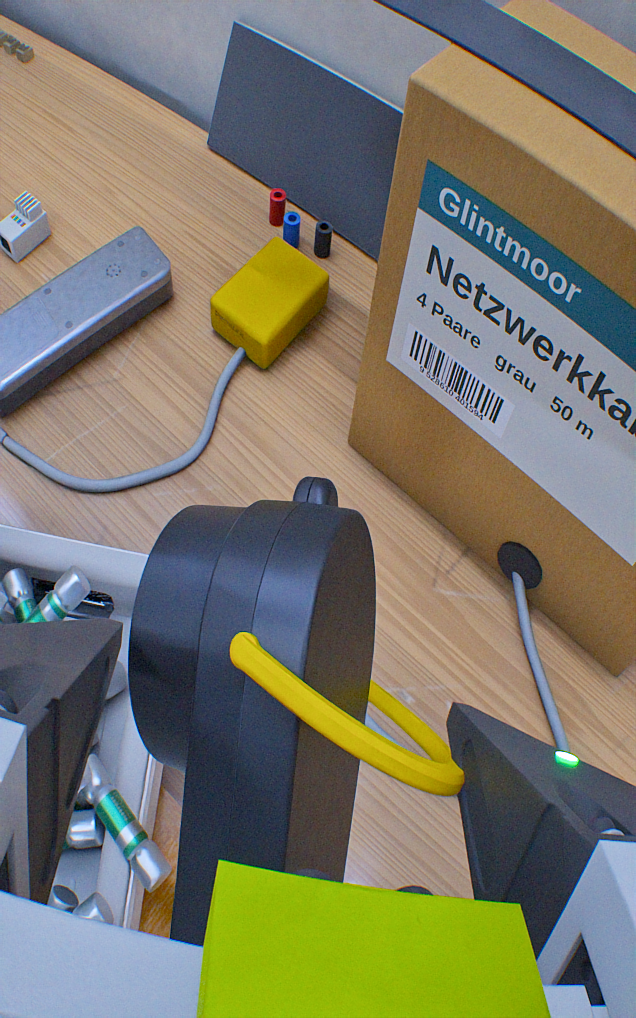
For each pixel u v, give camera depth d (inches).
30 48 22.15
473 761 5.04
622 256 8.28
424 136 9.36
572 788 4.06
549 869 3.58
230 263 17.91
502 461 12.33
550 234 8.89
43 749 3.28
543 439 11.26
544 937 3.39
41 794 3.34
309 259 16.78
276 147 18.76
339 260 18.31
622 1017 2.55
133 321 16.39
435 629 13.78
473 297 10.55
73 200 18.72
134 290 15.85
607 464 10.53
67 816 3.99
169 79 21.74
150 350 16.36
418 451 13.93
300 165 18.54
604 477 10.74
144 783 10.65
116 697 12.25
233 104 19.02
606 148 8.63
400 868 11.62
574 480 11.28
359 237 18.32
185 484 14.78
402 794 12.24
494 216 9.36
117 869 9.87
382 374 13.29
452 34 9.48
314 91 17.46
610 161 8.49
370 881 11.48
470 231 9.82
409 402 13.22
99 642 4.63
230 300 15.91
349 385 16.37
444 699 13.13
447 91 8.77
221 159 19.99
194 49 20.10
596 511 11.31
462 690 13.24
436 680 13.29
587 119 8.79
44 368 15.01
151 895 11.01
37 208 17.15
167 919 10.86
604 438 10.28
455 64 9.17
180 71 21.15
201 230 18.43
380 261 11.52
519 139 8.42
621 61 10.08
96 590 12.57
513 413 11.42
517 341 10.44
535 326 10.02
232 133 19.41
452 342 11.46
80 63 22.30
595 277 8.78
